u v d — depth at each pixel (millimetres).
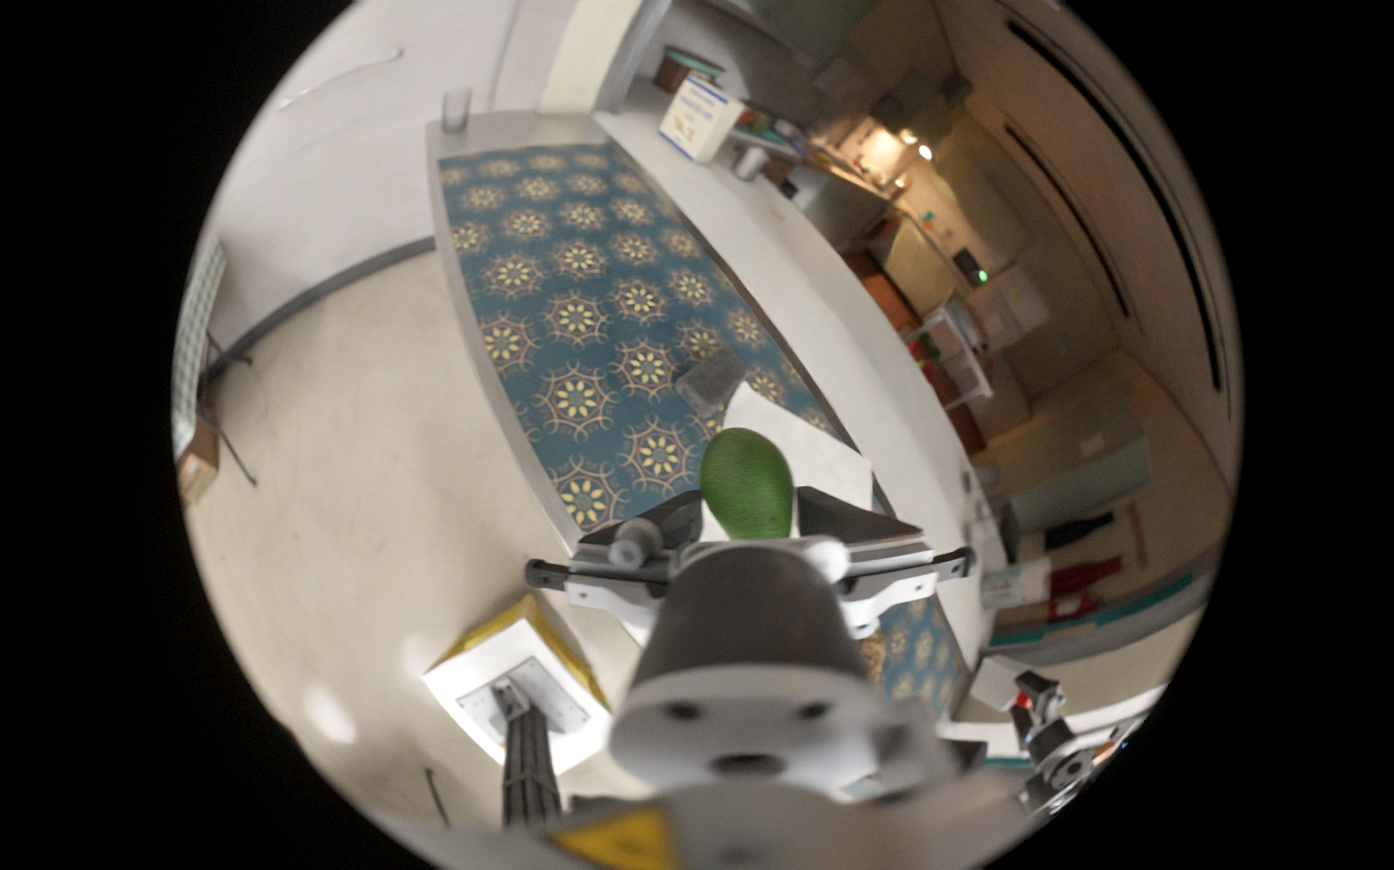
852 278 834
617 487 313
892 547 103
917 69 1392
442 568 770
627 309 409
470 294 309
